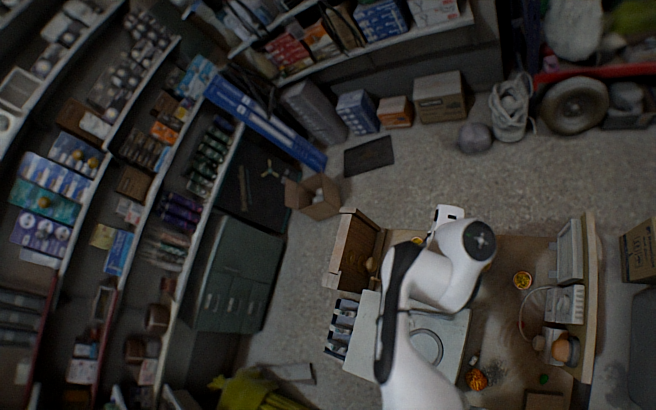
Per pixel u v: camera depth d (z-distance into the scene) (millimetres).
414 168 1776
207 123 1867
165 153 1368
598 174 976
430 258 396
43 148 953
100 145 1128
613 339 343
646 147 822
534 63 973
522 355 485
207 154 1638
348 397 1357
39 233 805
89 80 1119
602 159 979
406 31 1177
